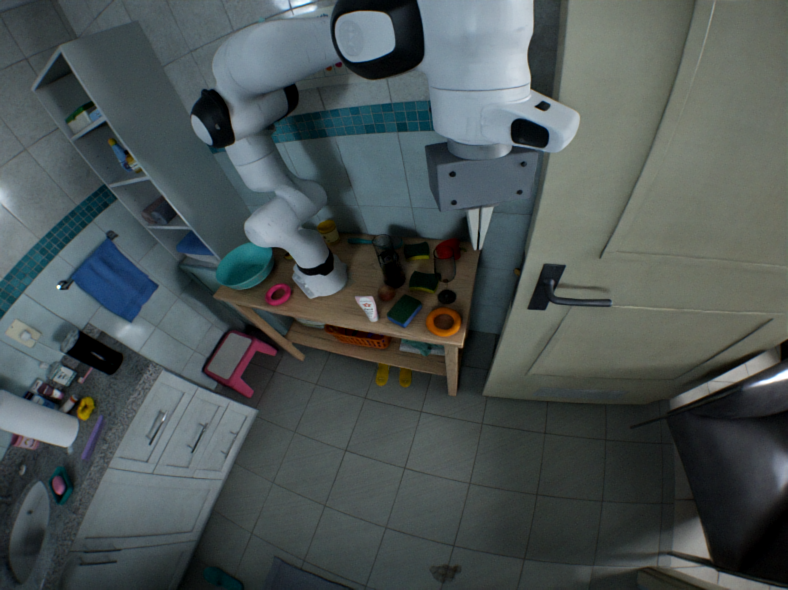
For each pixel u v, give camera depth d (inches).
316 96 27.77
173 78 27.99
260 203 45.72
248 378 62.57
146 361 30.65
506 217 35.13
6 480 17.45
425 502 41.19
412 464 46.08
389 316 32.52
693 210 12.72
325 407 55.78
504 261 41.90
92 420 25.16
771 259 13.01
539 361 33.40
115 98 22.65
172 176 32.88
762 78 6.25
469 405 51.96
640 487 34.92
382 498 42.54
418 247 39.58
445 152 10.57
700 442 25.99
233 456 45.78
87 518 19.12
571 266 19.08
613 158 12.06
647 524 30.37
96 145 30.94
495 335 61.15
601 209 14.69
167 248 47.18
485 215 13.03
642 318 22.22
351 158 33.93
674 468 35.05
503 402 51.15
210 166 38.47
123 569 20.94
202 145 36.21
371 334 55.19
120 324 39.78
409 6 6.07
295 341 57.55
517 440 45.87
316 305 36.82
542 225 16.77
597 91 9.78
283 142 34.13
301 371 62.23
